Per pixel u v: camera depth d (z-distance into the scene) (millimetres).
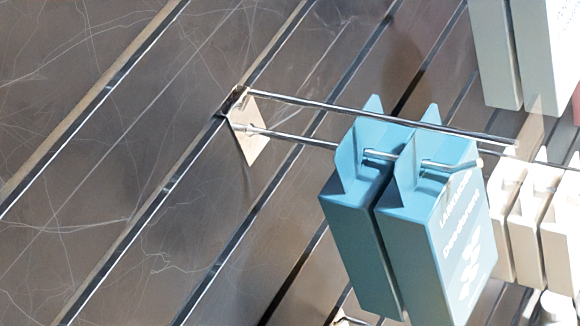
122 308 482
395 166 454
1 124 391
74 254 444
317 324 669
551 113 628
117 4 434
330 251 663
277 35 565
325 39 598
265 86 551
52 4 401
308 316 655
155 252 496
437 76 758
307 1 581
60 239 434
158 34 464
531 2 565
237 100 528
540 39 583
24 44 393
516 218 737
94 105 438
